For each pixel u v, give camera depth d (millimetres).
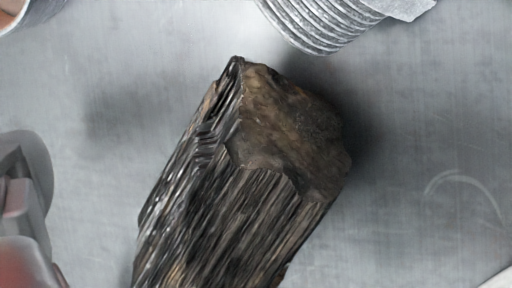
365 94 238
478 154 229
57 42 276
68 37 274
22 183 206
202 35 255
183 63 259
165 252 217
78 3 270
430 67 230
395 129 237
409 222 241
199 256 215
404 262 244
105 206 282
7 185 209
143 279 221
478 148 229
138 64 265
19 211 189
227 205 208
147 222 237
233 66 228
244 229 210
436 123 232
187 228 213
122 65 268
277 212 208
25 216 190
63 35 275
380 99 237
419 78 232
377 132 239
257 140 209
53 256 296
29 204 196
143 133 270
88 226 287
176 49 259
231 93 222
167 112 265
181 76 260
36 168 233
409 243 242
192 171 217
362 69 237
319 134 220
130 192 276
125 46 266
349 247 249
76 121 279
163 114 265
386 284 247
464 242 235
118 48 267
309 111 223
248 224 210
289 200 207
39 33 279
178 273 218
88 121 277
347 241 249
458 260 237
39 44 279
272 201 206
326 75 242
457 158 232
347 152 244
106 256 286
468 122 229
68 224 290
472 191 232
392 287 247
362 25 210
